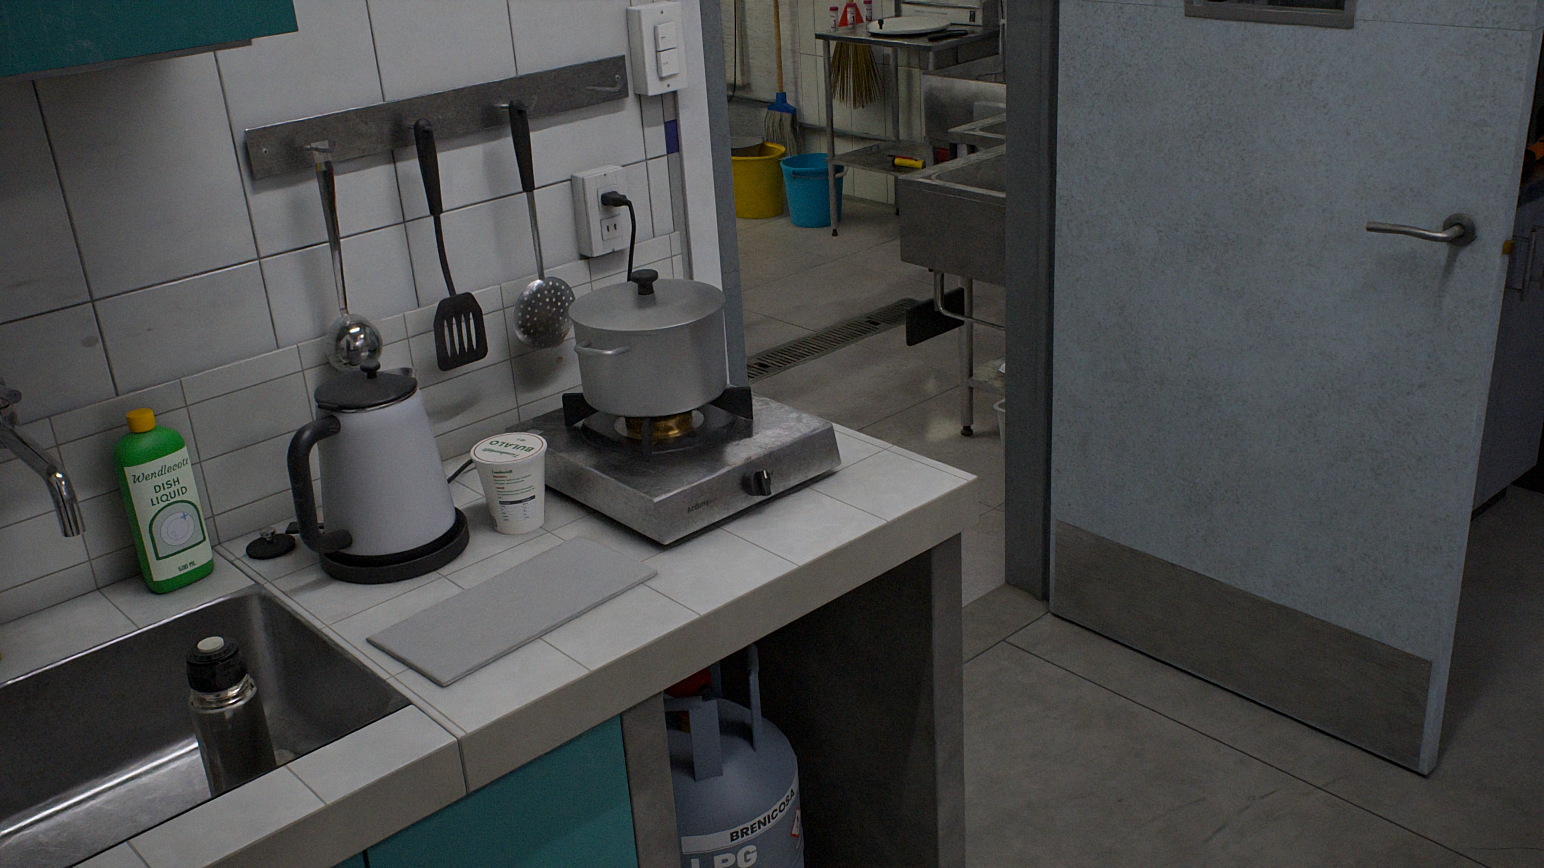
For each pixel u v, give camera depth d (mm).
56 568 1753
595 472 1847
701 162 2246
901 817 2195
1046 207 2925
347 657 1619
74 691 1663
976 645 3139
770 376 4615
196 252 1777
